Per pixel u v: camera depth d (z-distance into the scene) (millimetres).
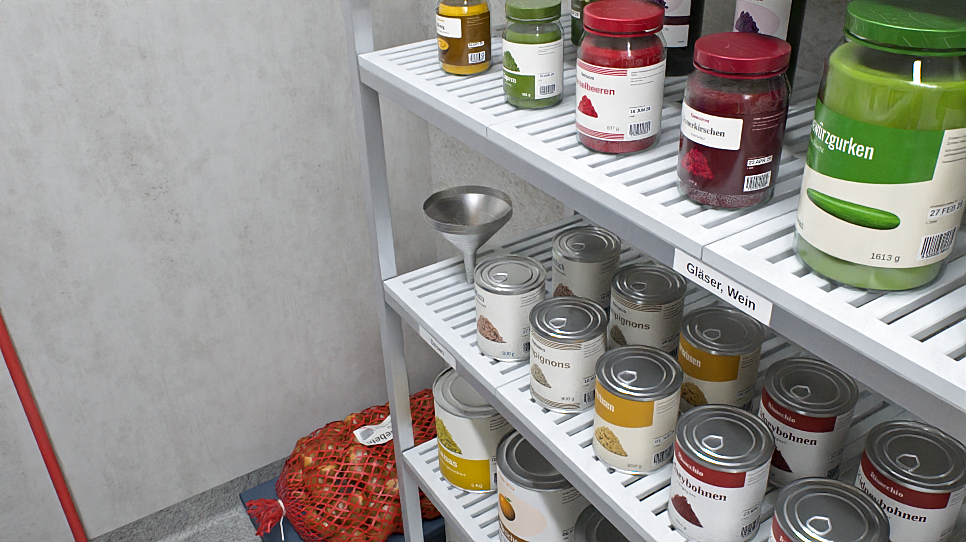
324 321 2210
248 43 1799
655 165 874
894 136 591
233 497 2298
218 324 2047
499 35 1286
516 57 985
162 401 2055
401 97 1149
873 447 891
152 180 1814
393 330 1488
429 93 1081
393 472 2068
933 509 850
